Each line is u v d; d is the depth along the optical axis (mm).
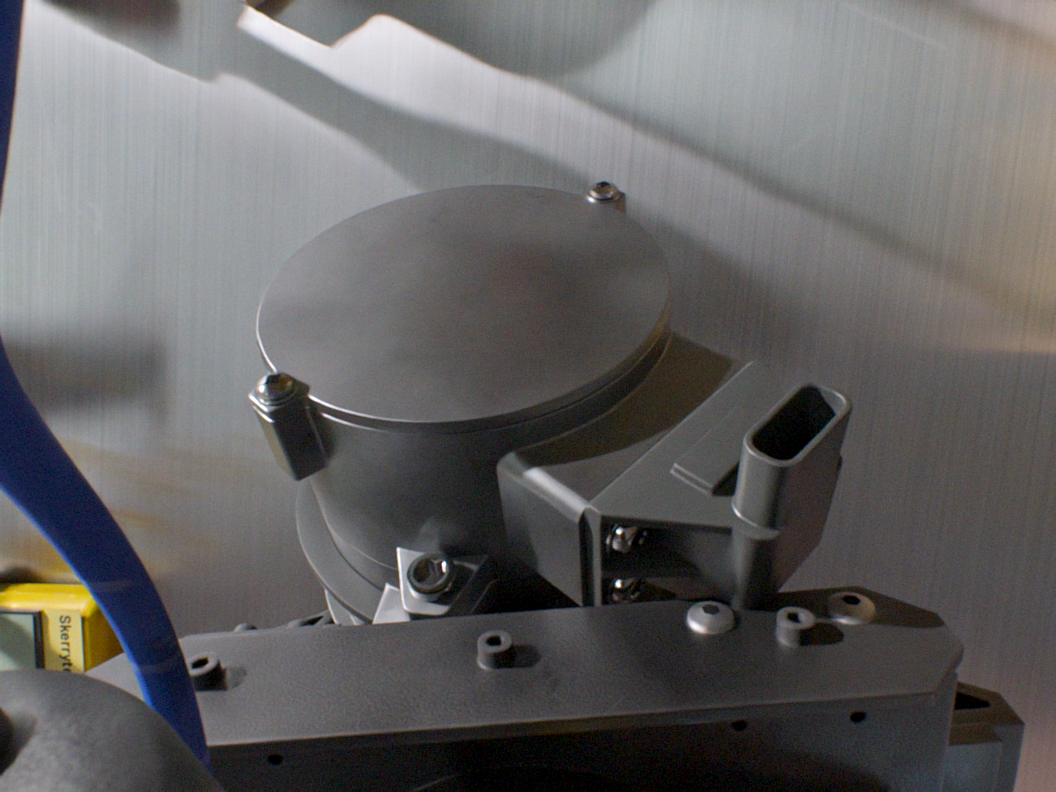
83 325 225
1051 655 218
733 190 210
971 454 214
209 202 219
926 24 203
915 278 210
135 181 220
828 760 102
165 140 218
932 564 218
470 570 122
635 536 105
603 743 101
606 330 116
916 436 214
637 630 101
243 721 92
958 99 204
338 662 101
